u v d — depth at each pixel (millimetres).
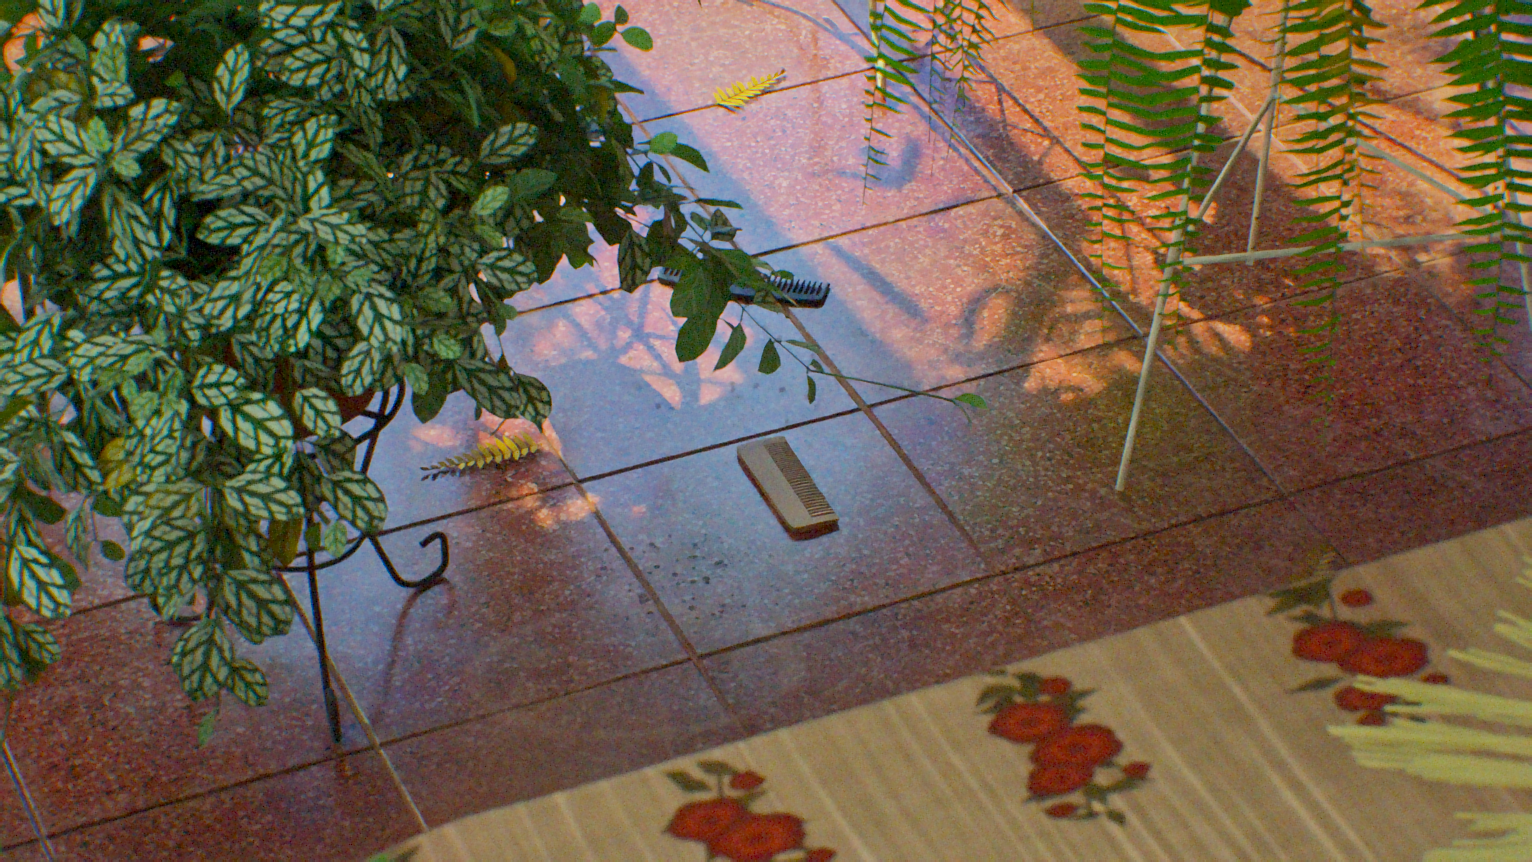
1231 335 4282
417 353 3417
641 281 3681
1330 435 4134
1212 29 3447
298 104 3463
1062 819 2493
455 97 3522
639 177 3757
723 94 4690
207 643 3301
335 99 3522
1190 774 2524
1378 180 4518
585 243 3534
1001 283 4370
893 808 2505
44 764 3764
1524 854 2456
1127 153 4575
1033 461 4110
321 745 3777
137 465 3368
